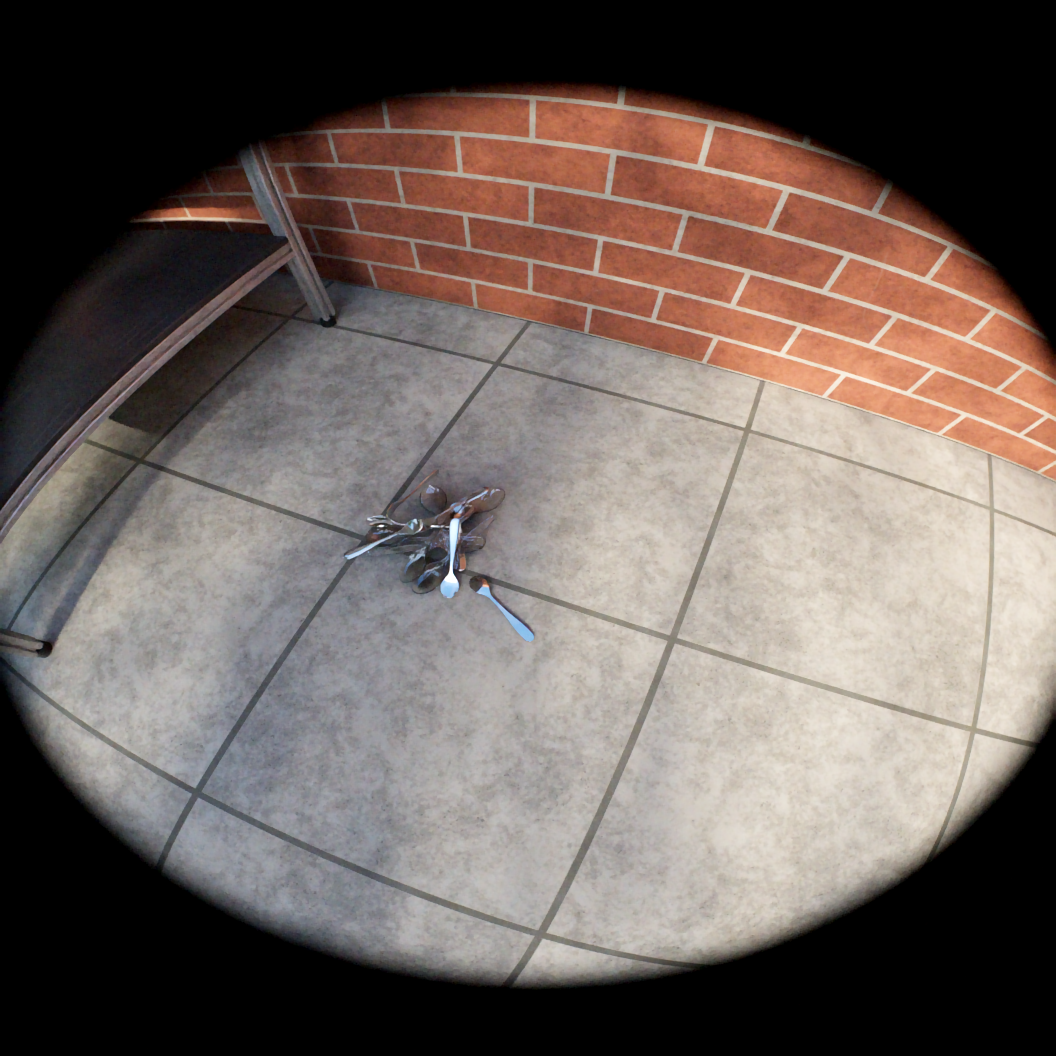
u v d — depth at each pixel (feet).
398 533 2.152
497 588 2.154
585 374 2.763
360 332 2.912
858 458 2.530
